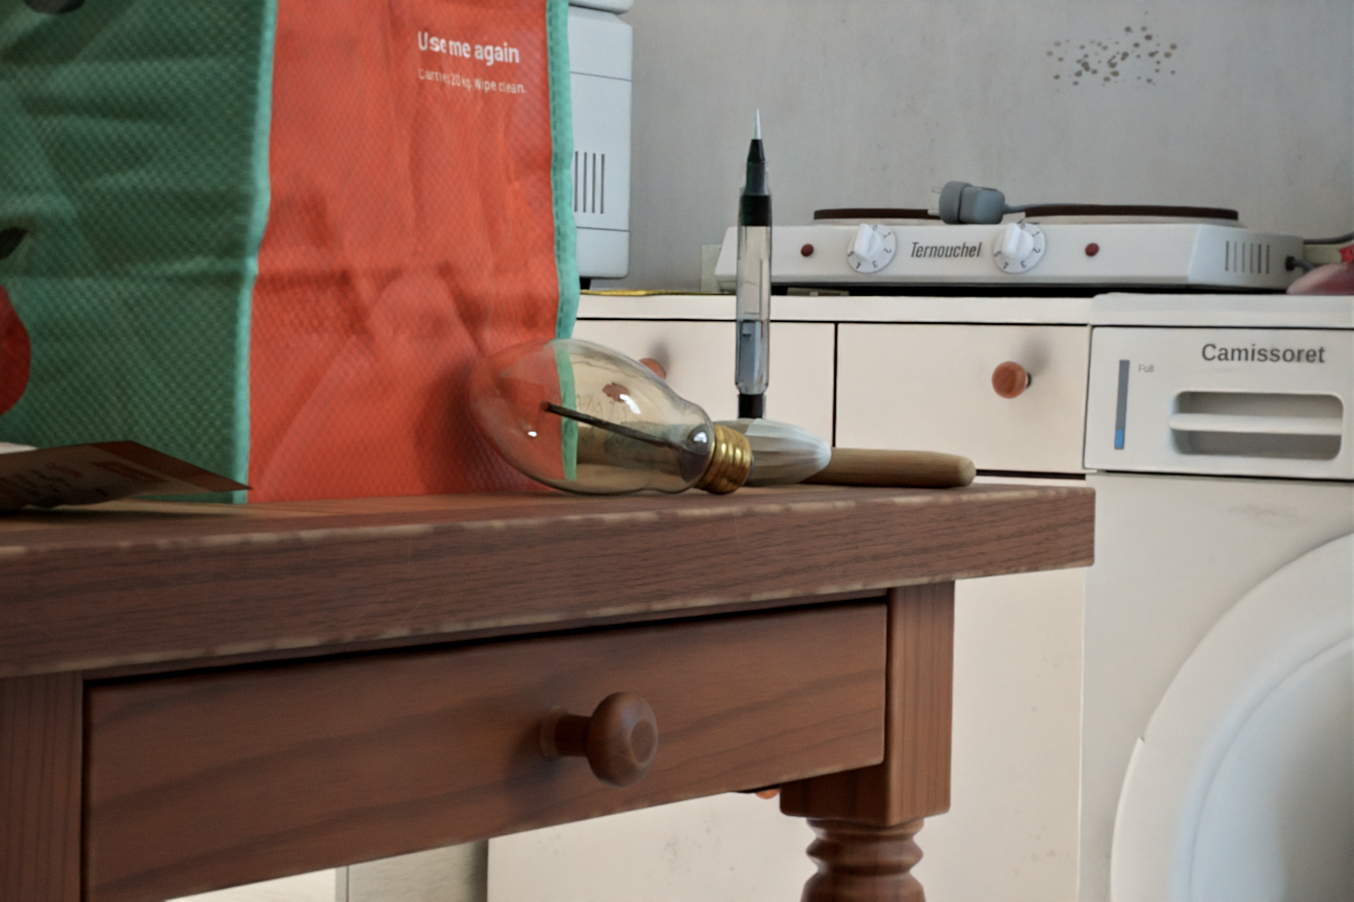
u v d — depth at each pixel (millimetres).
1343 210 2884
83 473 1008
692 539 1130
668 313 2795
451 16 1259
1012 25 3063
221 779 995
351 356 1175
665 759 1202
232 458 1116
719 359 2772
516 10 1293
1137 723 2256
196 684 984
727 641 1235
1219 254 2645
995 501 1319
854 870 1361
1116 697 2265
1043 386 2602
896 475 1351
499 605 1036
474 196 1251
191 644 914
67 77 1156
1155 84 2982
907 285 2763
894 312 2672
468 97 1262
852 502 1223
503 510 1098
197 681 984
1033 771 2612
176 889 979
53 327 1153
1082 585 2586
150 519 1011
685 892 2799
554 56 1300
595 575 1081
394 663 1064
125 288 1141
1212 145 2952
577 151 3044
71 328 1150
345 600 971
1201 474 2414
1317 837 2238
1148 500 2249
